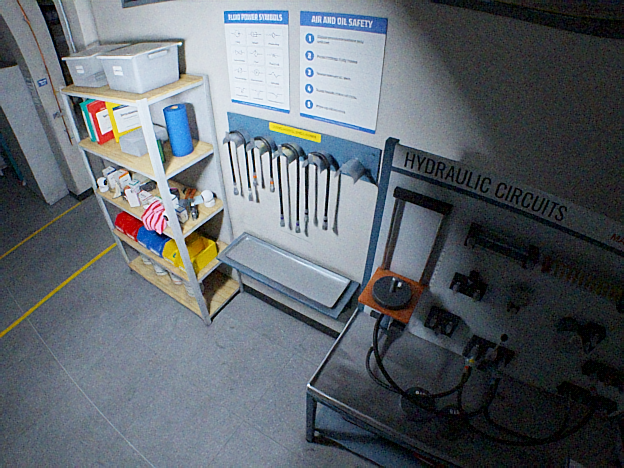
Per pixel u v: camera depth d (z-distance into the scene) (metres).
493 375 1.259
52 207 3.782
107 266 3.015
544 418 1.186
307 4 1.172
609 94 0.803
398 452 1.700
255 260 2.111
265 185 1.932
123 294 2.763
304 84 1.405
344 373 1.406
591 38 0.752
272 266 2.075
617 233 0.770
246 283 2.756
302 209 1.884
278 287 1.949
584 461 1.032
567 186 1.044
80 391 2.037
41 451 1.677
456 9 0.920
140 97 1.430
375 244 1.348
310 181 1.730
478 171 0.935
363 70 1.230
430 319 1.353
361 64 1.219
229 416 2.024
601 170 0.937
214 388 2.170
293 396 2.151
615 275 0.835
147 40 1.733
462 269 1.171
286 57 1.367
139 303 2.698
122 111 1.934
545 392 1.279
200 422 1.977
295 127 1.565
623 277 0.821
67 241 3.279
